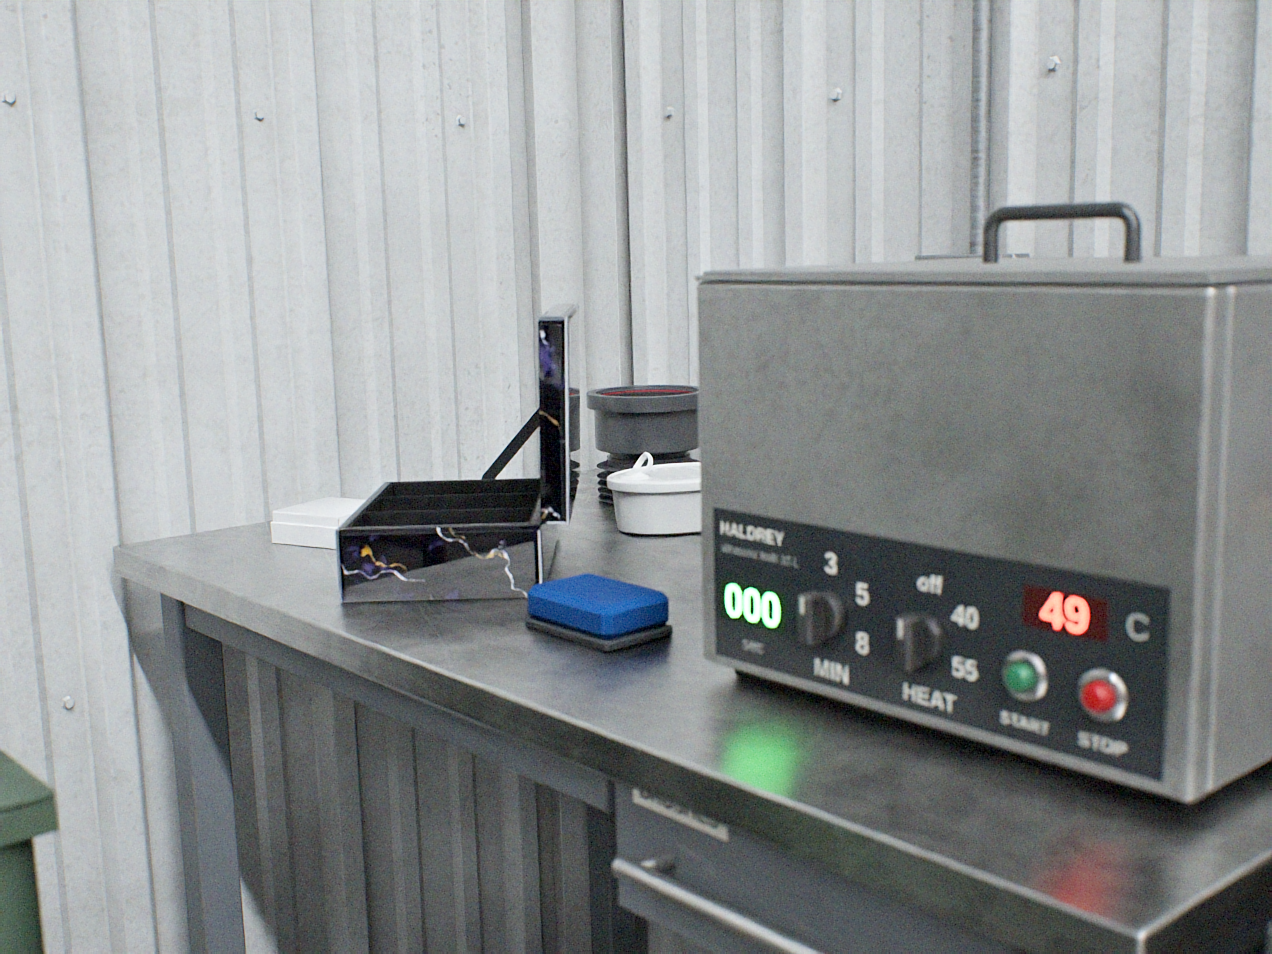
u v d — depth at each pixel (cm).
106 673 150.4
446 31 171.3
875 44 147.9
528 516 126.1
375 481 171.4
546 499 117.8
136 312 150.4
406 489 140.9
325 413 164.0
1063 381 72.5
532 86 178.1
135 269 149.8
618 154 179.1
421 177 171.0
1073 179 132.7
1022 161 136.1
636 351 180.4
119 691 151.6
